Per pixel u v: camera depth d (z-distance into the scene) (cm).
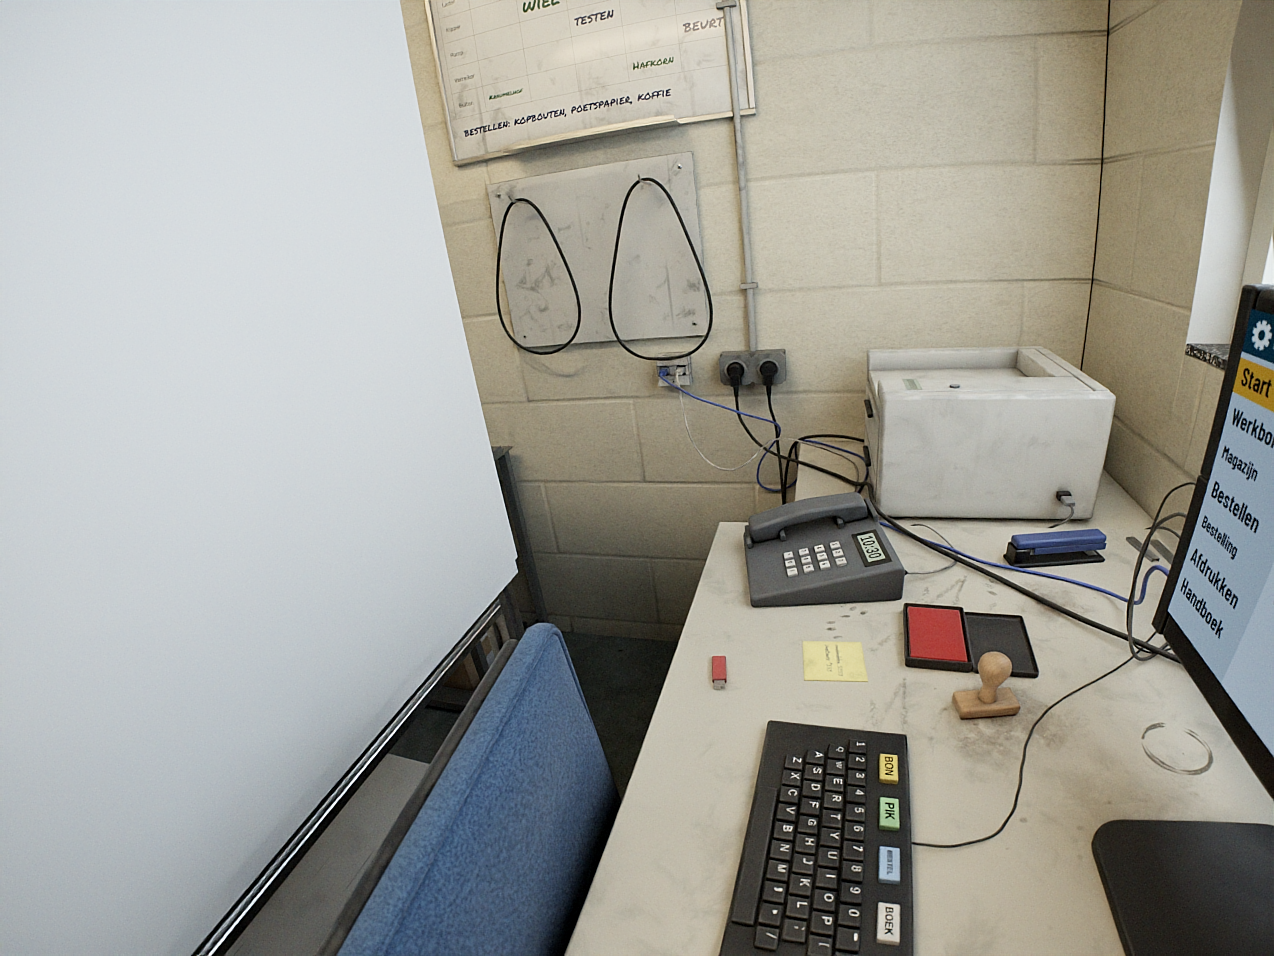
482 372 161.7
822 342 134.3
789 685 65.0
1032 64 98.1
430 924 32.1
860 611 75.4
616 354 149.1
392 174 63.3
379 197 61.7
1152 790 44.8
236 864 45.2
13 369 30.8
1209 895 35.0
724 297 135.9
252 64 44.7
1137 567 55.8
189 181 41.0
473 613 83.0
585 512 173.2
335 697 57.8
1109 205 101.2
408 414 68.4
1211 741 47.7
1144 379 93.4
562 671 55.2
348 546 59.9
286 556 52.4
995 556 82.4
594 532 175.5
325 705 56.5
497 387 162.6
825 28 105.5
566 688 55.4
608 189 129.8
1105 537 75.7
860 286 126.8
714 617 78.2
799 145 117.1
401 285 66.2
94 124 33.6
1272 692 33.1
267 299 49.3
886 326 128.8
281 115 48.4
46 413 32.9
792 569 80.4
